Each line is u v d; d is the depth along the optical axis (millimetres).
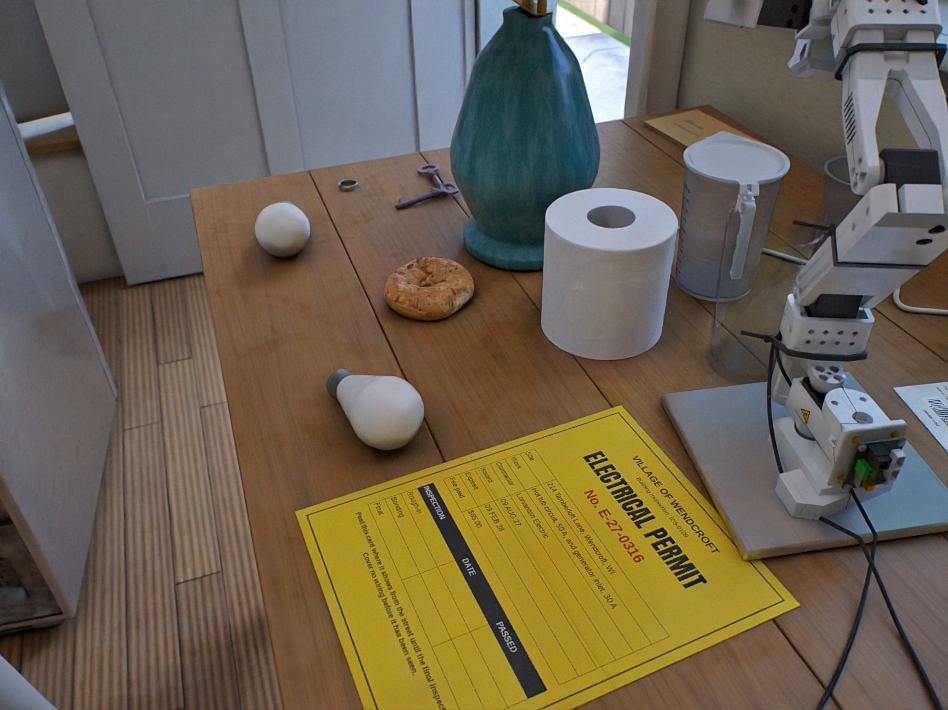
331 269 861
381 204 978
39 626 1379
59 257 1551
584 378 709
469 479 615
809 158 1083
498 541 568
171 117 2024
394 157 1085
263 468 629
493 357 735
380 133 2227
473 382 708
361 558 558
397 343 755
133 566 1482
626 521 580
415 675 488
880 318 772
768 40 1108
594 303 695
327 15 2005
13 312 1286
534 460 630
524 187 774
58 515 1345
